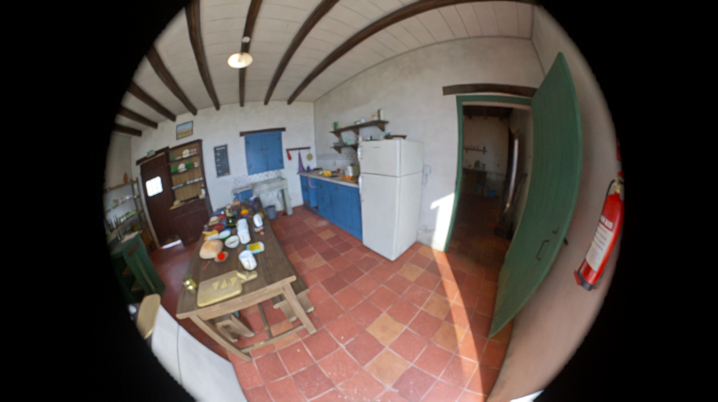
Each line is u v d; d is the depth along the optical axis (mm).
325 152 3571
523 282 524
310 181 3393
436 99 1431
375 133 2289
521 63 471
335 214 2675
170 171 1257
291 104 3110
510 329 514
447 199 1687
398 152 1365
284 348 671
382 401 318
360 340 836
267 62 1272
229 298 415
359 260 1841
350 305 1188
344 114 2721
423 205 1971
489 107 2792
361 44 1296
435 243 1934
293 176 3668
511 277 775
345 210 2389
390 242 1707
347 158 2960
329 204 2745
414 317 1005
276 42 926
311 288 1369
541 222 526
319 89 2737
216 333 326
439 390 312
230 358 360
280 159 3285
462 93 1172
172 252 1151
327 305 1176
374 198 1739
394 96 1836
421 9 510
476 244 1867
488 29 461
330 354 699
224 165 2334
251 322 807
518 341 309
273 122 2941
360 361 653
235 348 390
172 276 722
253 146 2714
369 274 1594
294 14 572
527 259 599
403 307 1129
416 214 1927
